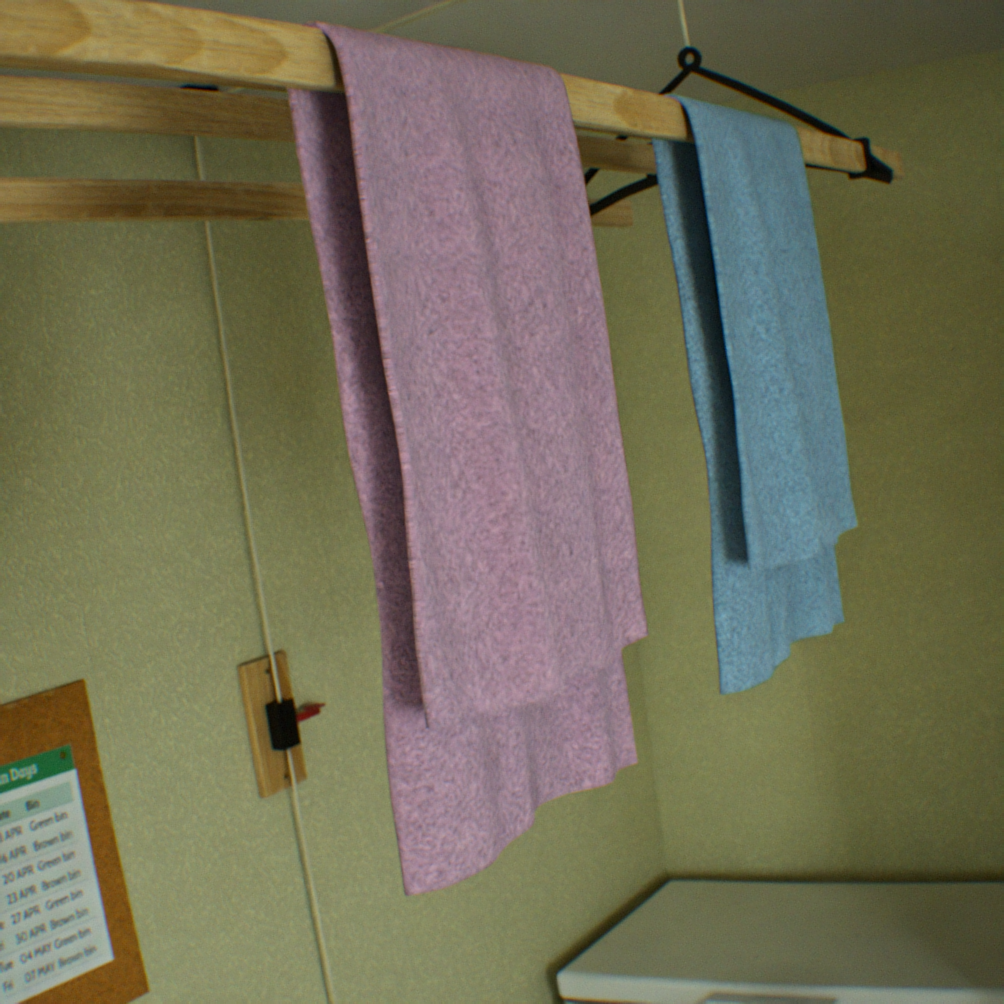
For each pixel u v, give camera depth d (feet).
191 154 7.227
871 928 9.007
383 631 2.505
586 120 3.114
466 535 2.547
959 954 8.322
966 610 9.570
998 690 9.522
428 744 2.541
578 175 2.967
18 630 6.092
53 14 1.846
